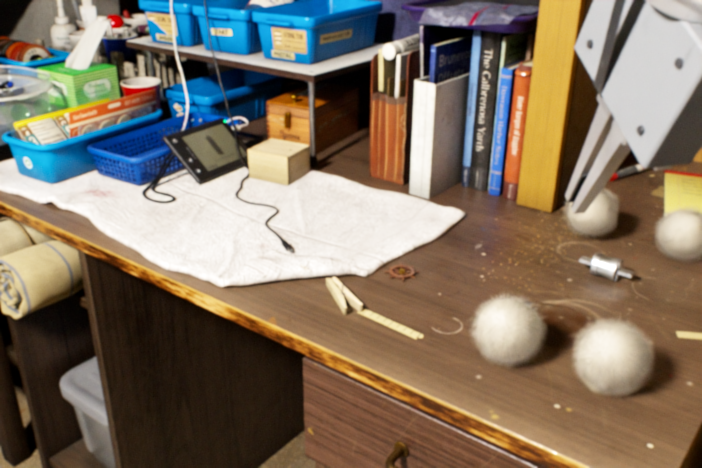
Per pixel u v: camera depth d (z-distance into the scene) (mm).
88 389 1408
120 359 1208
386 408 738
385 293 873
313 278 906
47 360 1438
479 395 695
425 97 1085
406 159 1184
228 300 856
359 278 907
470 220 1071
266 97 1547
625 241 1007
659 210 1108
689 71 386
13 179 1203
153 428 1316
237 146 1268
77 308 1462
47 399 1464
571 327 805
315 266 900
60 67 1463
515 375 724
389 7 1458
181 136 1209
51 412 1481
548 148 1060
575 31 978
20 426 1604
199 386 1387
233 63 1299
